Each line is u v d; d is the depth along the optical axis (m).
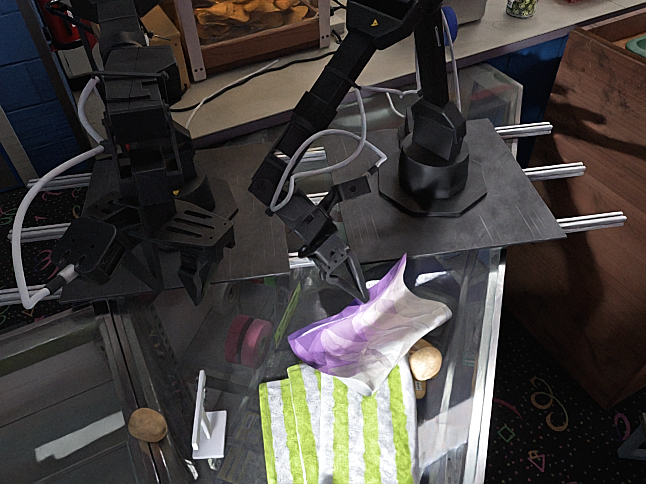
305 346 0.759
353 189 0.714
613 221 0.953
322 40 1.402
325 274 0.709
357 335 0.793
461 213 0.961
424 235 0.929
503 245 0.909
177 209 0.524
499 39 1.428
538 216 0.954
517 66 1.547
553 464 1.609
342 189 0.712
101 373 0.964
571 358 1.729
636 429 1.523
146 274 0.565
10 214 2.497
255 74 1.324
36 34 2.225
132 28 0.551
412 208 0.966
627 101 1.226
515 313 1.923
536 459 1.622
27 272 2.234
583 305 1.592
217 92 1.271
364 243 0.921
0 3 2.098
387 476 0.637
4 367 0.832
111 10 0.583
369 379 0.690
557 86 1.392
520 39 1.425
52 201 2.554
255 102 1.242
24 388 0.897
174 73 0.494
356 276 0.720
